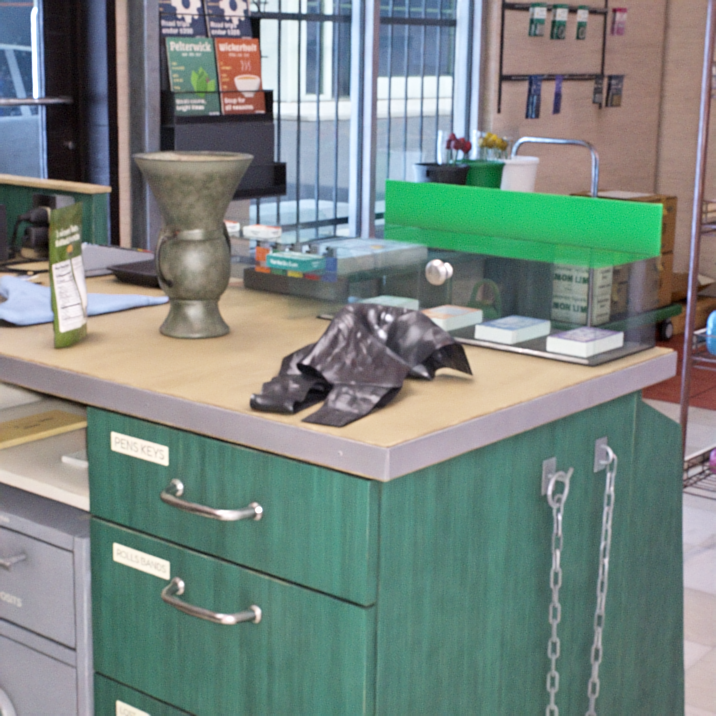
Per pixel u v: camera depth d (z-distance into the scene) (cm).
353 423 152.9
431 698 162.6
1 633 203.6
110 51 429.2
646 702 213.6
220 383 169.8
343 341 167.3
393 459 145.5
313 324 206.6
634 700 210.1
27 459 198.9
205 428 161.3
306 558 154.8
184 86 442.2
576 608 187.2
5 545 199.6
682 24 697.7
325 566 153.2
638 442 194.0
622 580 196.7
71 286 188.8
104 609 179.3
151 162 187.9
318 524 152.8
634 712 210.8
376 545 150.0
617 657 199.3
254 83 466.6
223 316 211.4
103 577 178.4
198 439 162.9
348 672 153.5
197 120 444.4
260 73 468.8
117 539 175.4
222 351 187.4
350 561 150.7
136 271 235.6
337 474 149.9
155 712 176.0
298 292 227.8
